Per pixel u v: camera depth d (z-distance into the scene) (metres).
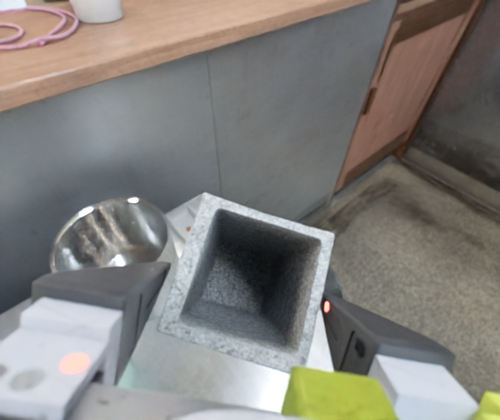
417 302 1.265
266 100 0.700
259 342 0.128
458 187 1.729
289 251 0.185
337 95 0.907
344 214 1.585
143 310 0.104
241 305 0.221
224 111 0.631
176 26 0.478
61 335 0.073
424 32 1.079
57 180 0.477
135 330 0.102
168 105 0.530
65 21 0.472
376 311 1.235
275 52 0.627
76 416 0.059
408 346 0.088
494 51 1.305
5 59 0.384
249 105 0.671
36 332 0.073
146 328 0.403
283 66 0.669
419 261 1.401
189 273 0.122
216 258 0.226
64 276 0.087
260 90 0.666
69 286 0.081
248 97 0.654
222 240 0.226
